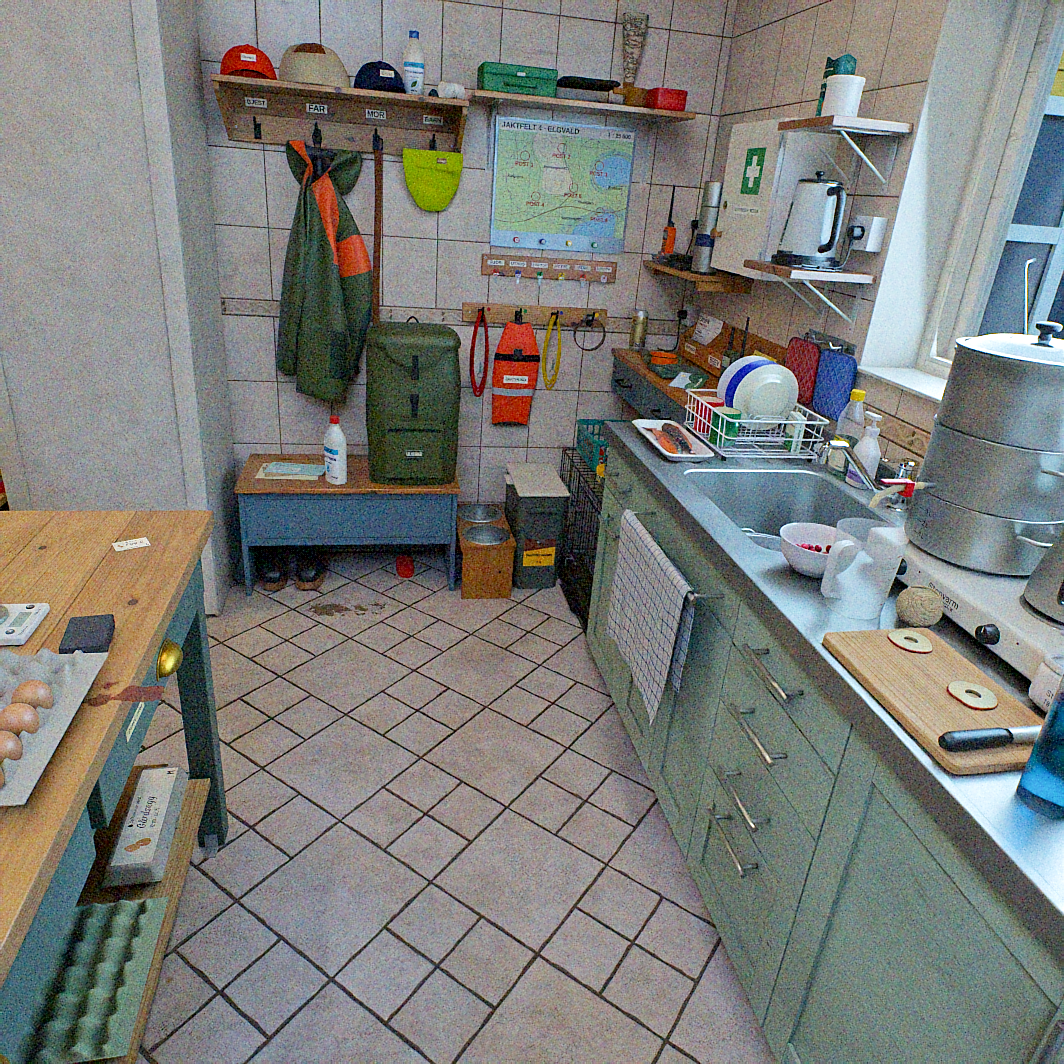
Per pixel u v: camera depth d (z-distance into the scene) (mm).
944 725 1046
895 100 1972
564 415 3351
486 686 2588
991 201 1944
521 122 2842
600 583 2527
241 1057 1454
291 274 2756
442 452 2937
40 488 2540
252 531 2910
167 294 2369
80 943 1355
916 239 1998
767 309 2624
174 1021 1505
